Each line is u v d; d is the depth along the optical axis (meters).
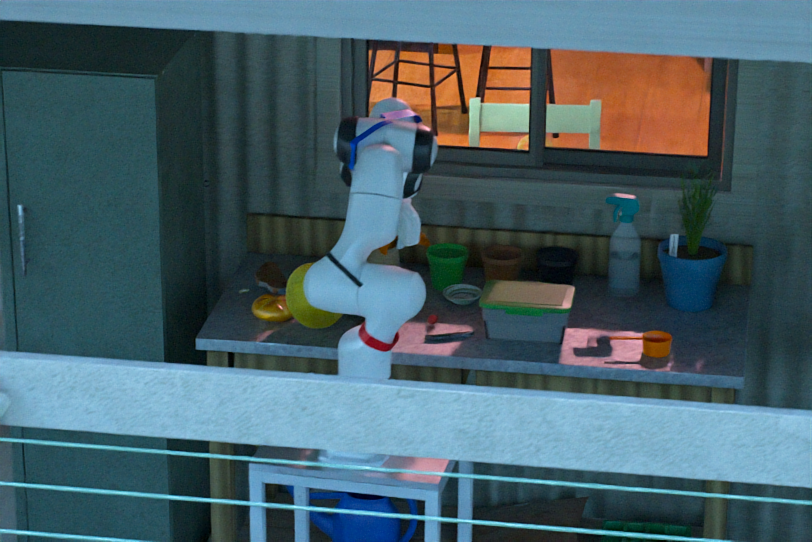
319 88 5.764
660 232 5.777
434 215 5.842
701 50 2.694
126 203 5.490
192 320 5.874
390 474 4.911
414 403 3.107
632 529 5.919
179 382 3.149
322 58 5.734
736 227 5.747
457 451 3.123
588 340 5.441
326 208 5.897
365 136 5.006
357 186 4.942
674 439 3.068
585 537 5.948
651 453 3.080
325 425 3.139
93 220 5.519
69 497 5.803
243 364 5.466
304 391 3.125
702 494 2.924
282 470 4.943
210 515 6.218
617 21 2.697
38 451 5.769
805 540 6.028
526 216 5.805
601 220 5.794
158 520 5.788
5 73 5.418
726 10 2.672
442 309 5.601
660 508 6.052
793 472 3.059
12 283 5.612
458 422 3.107
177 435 3.179
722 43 2.687
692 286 5.560
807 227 5.708
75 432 5.734
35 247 5.568
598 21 2.700
